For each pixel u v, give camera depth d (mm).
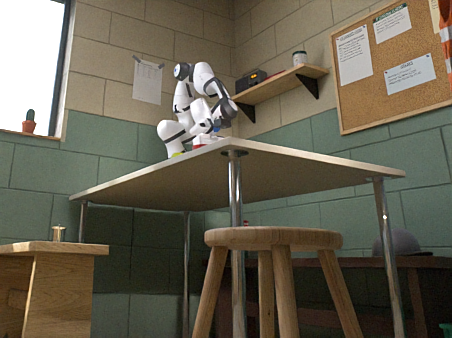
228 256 2790
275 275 868
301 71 2701
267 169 1664
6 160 2526
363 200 2329
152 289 2680
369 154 2356
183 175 1815
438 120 2078
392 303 1560
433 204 2018
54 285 1650
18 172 2536
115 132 2896
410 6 2309
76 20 3028
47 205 2552
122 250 2671
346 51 2609
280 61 3123
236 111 2134
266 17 3365
